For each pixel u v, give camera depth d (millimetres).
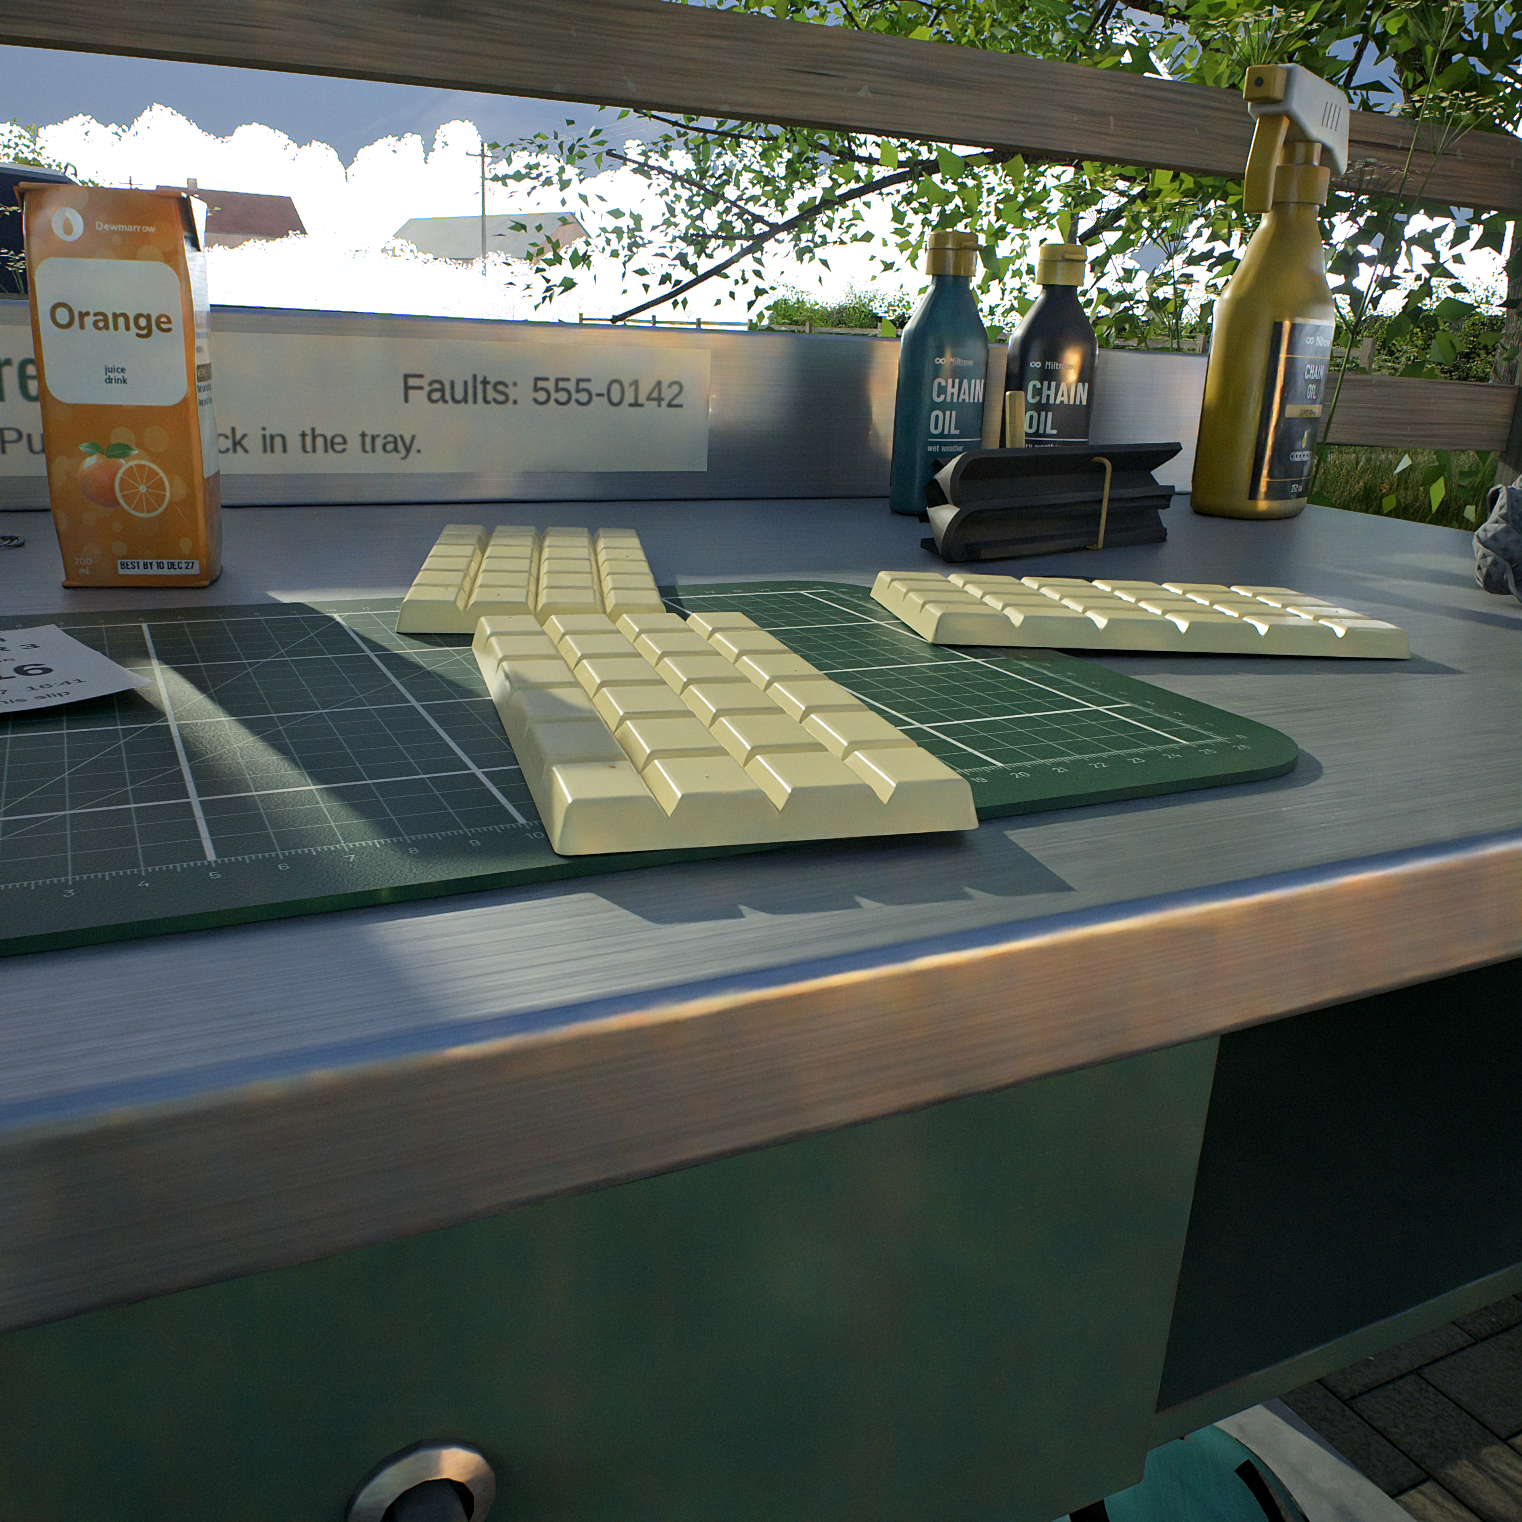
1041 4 4669
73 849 211
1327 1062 513
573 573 417
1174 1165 284
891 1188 248
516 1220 213
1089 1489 305
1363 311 1474
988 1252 266
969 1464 283
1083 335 697
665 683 294
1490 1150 459
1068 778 269
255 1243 163
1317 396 730
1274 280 694
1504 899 262
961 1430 278
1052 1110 262
